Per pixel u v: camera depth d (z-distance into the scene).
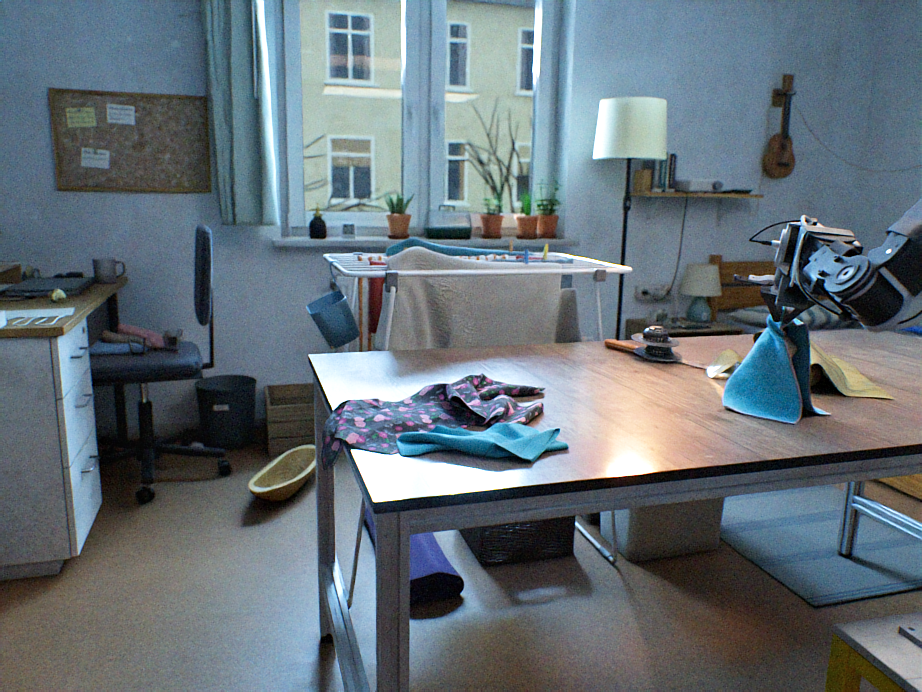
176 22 3.017
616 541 2.221
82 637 1.845
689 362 1.699
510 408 1.288
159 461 3.037
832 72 3.961
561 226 3.735
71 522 2.117
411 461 1.057
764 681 1.727
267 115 3.020
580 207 3.698
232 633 1.874
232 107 2.939
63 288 2.536
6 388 1.995
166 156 3.096
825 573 2.220
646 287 3.845
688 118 3.770
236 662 1.760
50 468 2.069
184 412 3.341
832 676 1.143
